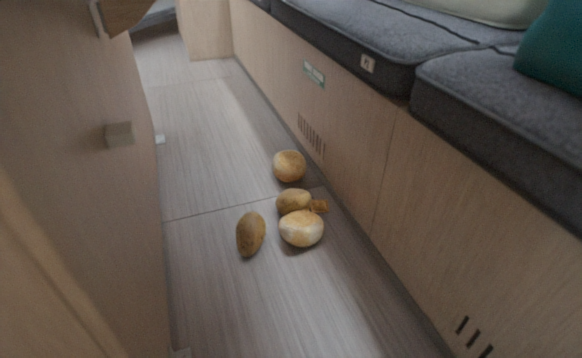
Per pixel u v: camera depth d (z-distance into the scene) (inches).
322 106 33.57
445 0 26.33
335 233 31.89
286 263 29.04
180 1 63.15
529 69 15.50
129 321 14.56
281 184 37.74
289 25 36.28
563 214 12.75
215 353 22.84
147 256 21.99
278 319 24.91
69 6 15.79
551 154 12.57
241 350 23.03
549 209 13.26
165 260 29.12
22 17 10.08
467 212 18.06
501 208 15.91
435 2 27.26
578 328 13.43
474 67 17.03
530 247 14.84
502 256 16.43
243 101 54.98
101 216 14.01
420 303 24.27
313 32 30.70
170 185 37.42
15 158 8.05
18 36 9.55
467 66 17.22
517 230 15.31
